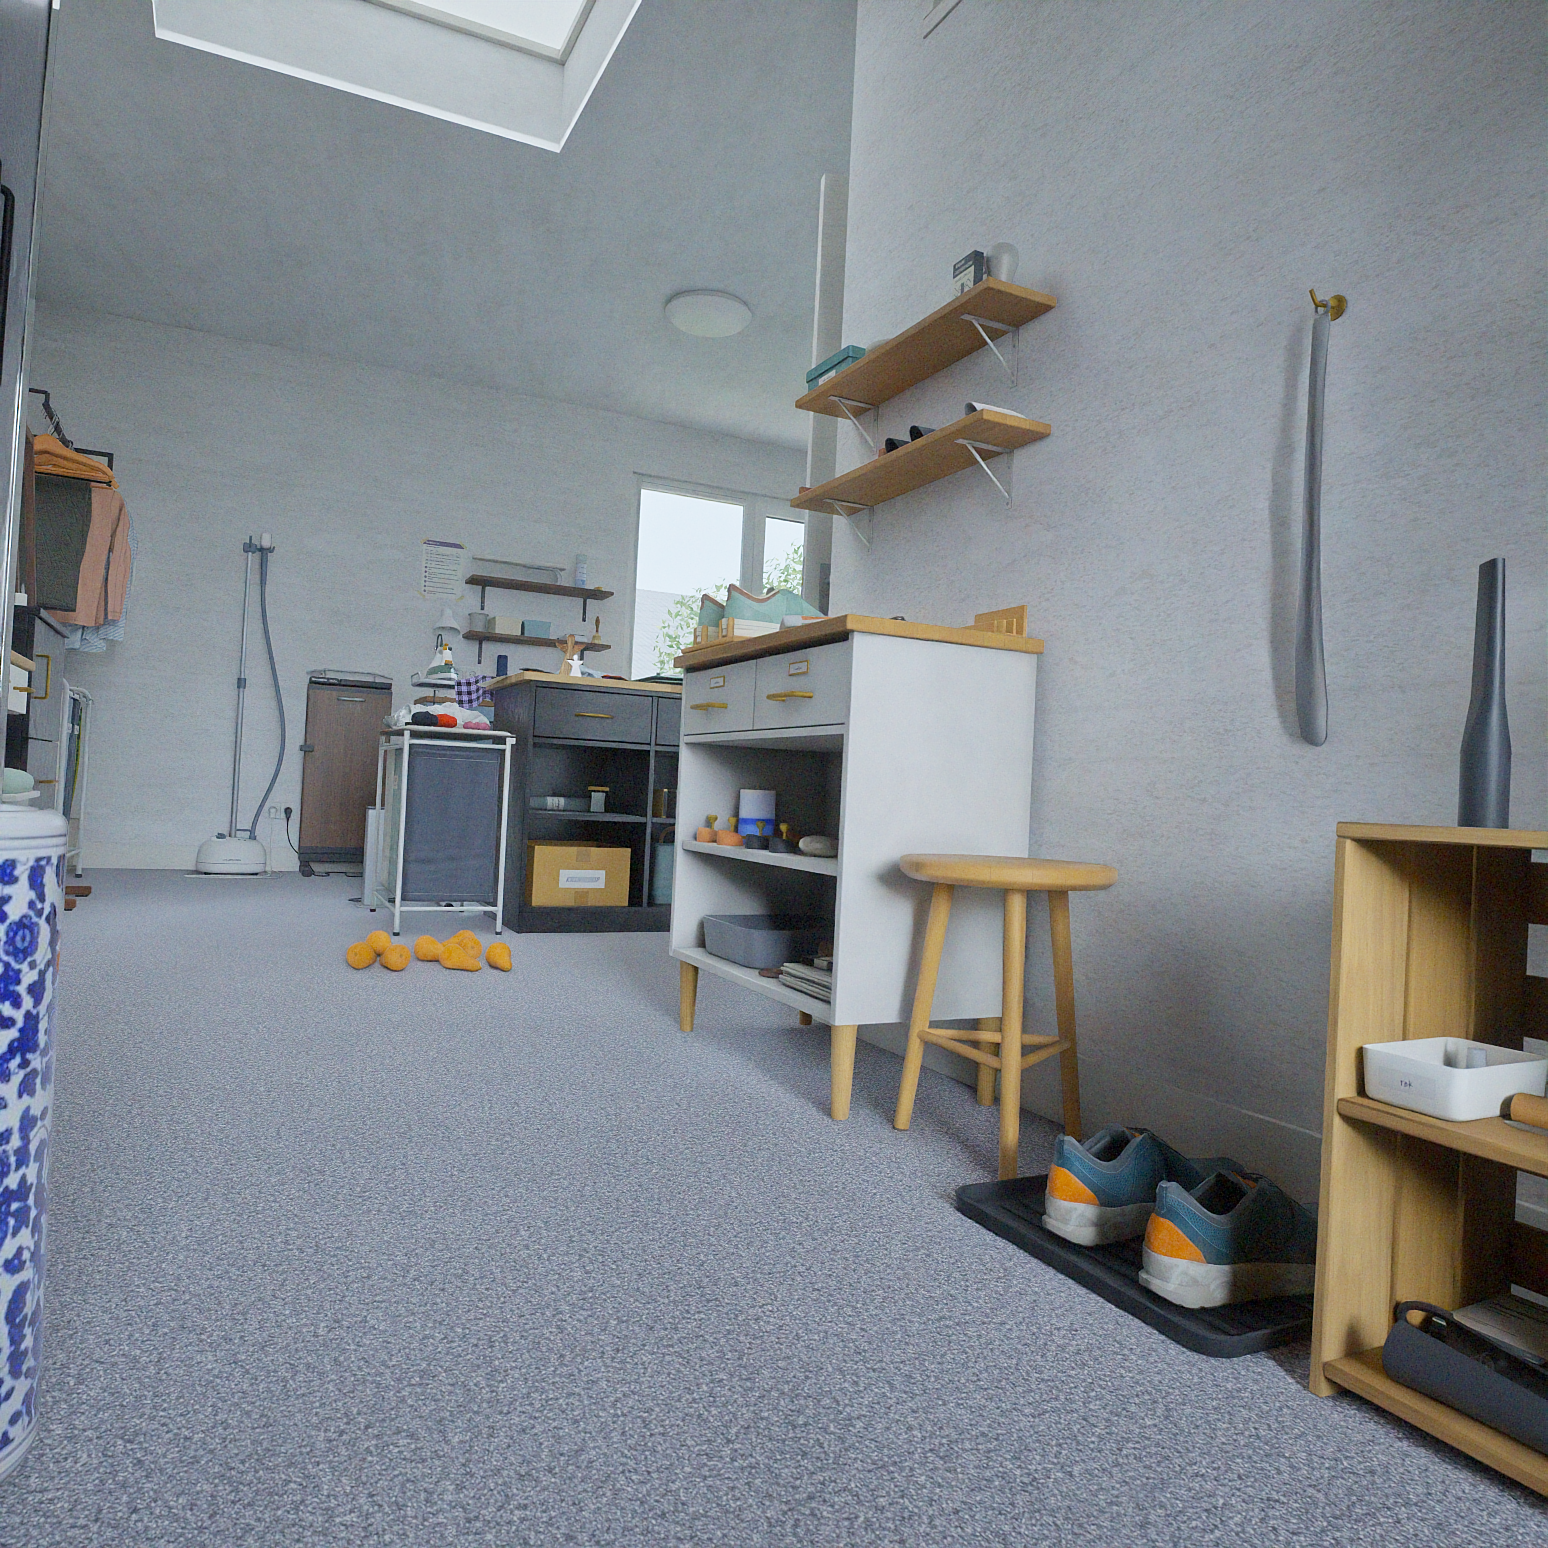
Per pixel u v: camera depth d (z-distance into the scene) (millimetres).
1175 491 1630
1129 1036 1657
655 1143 1571
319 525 5617
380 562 5747
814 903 2477
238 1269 1101
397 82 3478
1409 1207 1001
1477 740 960
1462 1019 1033
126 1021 2137
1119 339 1752
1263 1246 1124
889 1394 932
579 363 5578
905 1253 1229
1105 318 1783
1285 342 1467
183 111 3551
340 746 5537
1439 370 1271
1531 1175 1136
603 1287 1108
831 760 2471
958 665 1797
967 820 1807
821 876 2484
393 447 5770
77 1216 1206
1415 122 1310
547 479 6126
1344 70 1401
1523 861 1073
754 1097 1837
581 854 3821
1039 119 1960
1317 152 1433
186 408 5349
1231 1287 1108
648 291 4728
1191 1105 1529
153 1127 1520
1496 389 1211
